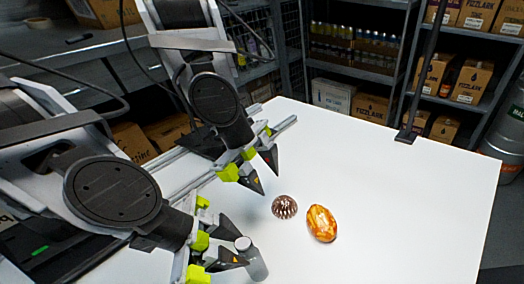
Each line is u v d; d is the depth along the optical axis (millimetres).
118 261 427
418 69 1641
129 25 1176
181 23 267
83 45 967
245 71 1854
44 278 373
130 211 185
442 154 676
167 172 584
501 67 1674
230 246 455
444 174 618
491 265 1435
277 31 1740
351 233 486
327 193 557
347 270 432
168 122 1617
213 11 255
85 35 1009
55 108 187
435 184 592
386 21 1802
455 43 1701
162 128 1566
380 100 1999
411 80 2001
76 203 162
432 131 1892
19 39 985
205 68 255
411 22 1735
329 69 1857
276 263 436
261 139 414
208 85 263
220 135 352
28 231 417
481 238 490
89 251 407
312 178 589
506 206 1761
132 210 186
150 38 243
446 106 2013
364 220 509
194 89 259
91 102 1041
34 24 1068
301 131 726
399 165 636
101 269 416
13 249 393
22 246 397
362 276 425
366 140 707
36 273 378
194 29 260
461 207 544
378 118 2043
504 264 1443
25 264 377
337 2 1864
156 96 1716
